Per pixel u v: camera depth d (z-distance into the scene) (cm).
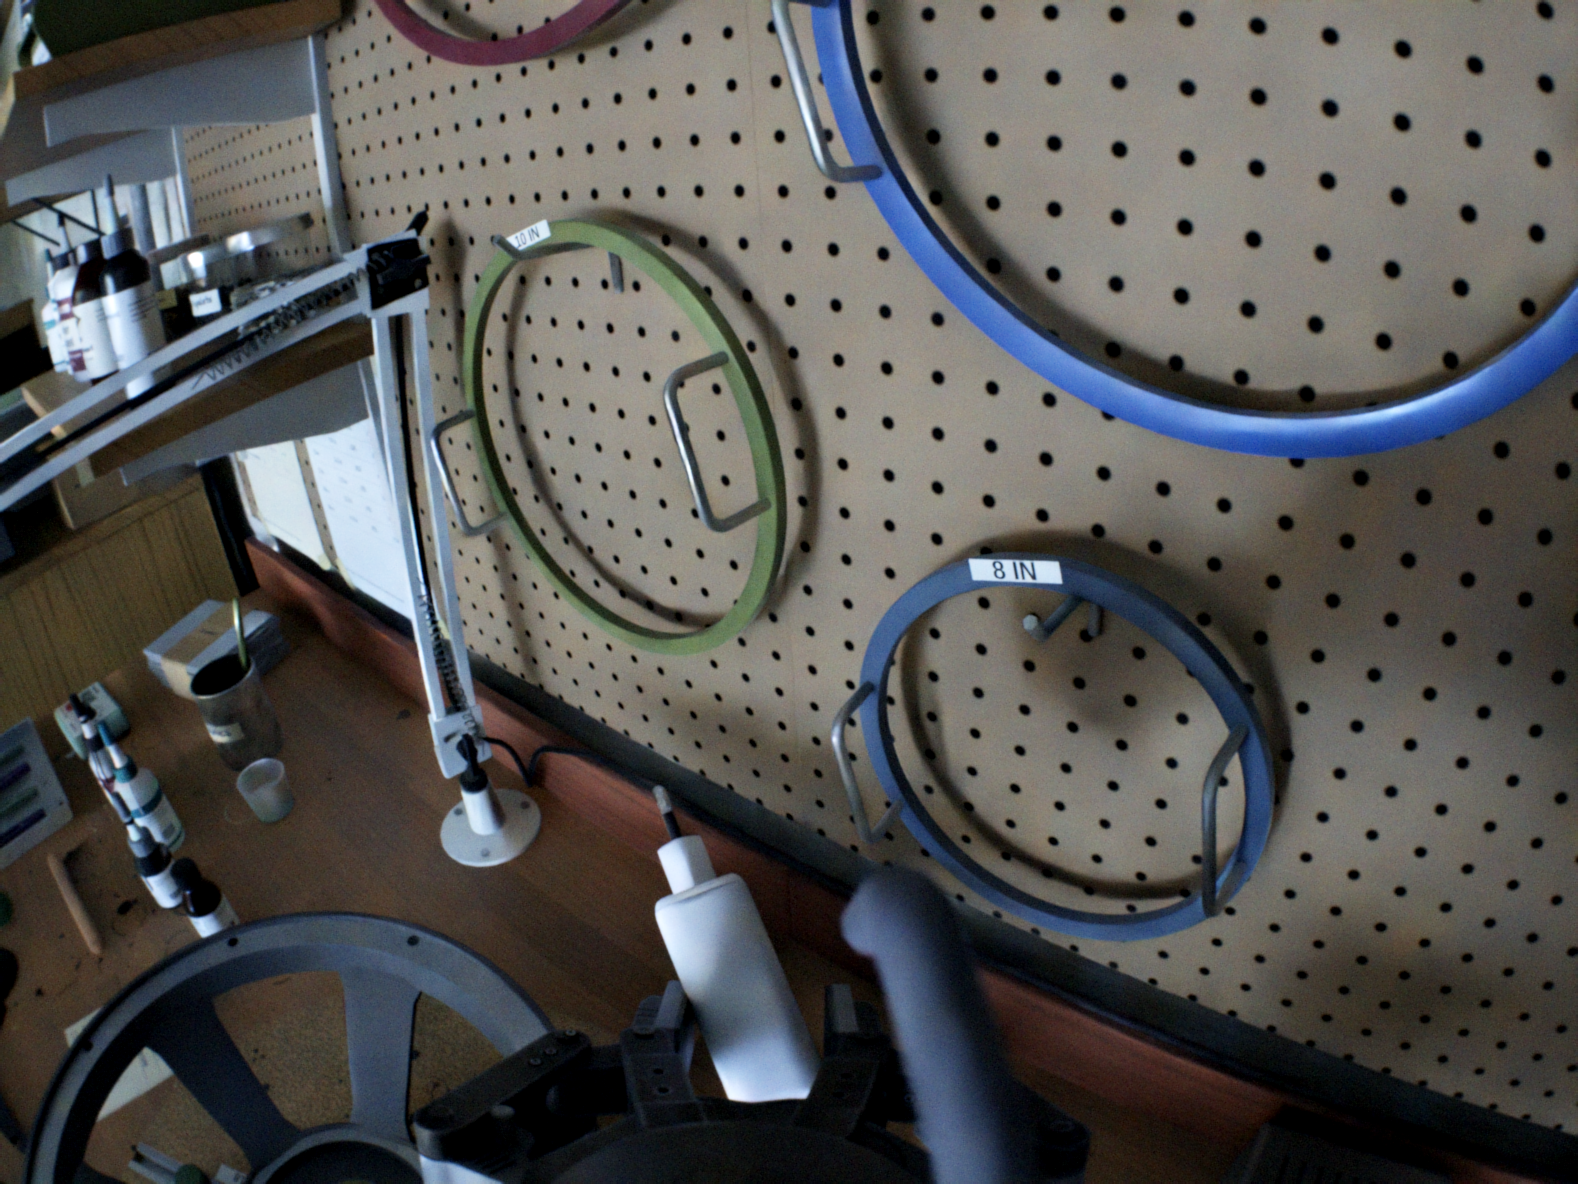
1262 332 28.1
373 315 51.6
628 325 47.7
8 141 43.5
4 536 87.9
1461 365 23.8
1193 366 30.4
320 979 59.0
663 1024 21.2
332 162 58.6
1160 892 42.3
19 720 93.0
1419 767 30.6
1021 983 49.5
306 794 77.2
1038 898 44.2
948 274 31.2
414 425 67.7
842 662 49.3
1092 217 30.2
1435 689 29.0
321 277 48.4
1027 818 45.9
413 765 80.7
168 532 108.2
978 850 49.3
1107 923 41.0
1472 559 26.2
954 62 30.2
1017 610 40.6
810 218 37.7
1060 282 32.2
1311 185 24.5
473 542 69.5
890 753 45.6
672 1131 11.7
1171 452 32.6
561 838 72.3
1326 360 27.0
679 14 36.1
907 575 43.7
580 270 48.0
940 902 5.6
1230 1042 46.7
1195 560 33.9
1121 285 30.8
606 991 59.2
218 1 42.8
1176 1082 44.5
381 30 49.2
